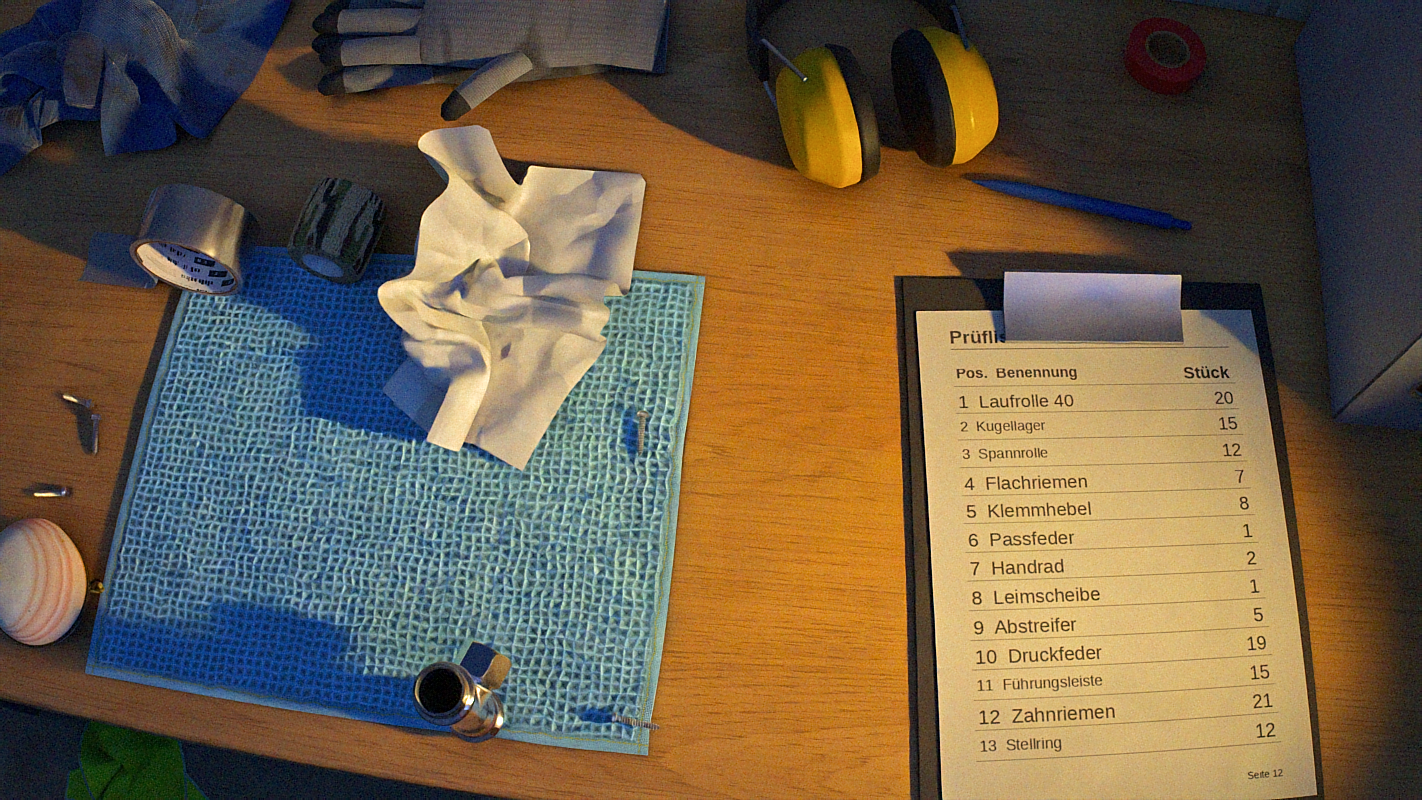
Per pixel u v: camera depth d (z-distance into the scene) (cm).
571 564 68.8
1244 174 78.5
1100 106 80.5
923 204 77.7
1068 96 80.9
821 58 73.3
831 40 82.8
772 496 70.5
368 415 72.5
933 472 70.5
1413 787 63.0
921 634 67.0
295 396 73.0
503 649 67.0
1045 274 73.5
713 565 69.1
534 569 68.7
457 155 70.8
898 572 68.7
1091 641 66.5
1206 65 81.9
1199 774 63.5
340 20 80.7
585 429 71.9
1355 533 68.9
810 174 74.4
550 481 70.7
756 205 77.8
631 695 65.9
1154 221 76.3
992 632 66.9
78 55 74.8
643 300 75.0
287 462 71.4
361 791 148.0
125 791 145.5
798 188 78.3
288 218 78.2
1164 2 84.1
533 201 77.9
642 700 65.8
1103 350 73.2
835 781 64.3
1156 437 71.1
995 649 66.5
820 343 74.1
